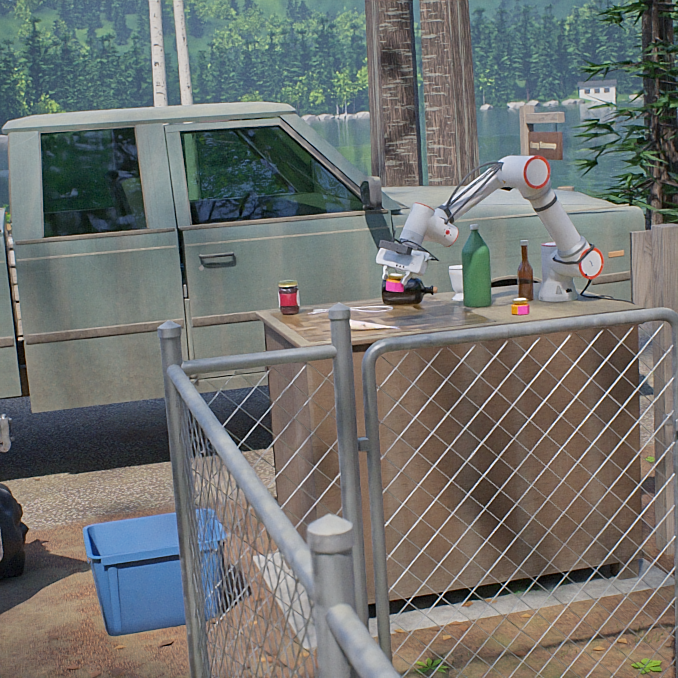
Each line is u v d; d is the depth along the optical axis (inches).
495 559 172.39
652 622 164.09
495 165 171.82
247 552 200.12
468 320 169.29
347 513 114.15
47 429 290.53
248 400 306.95
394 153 505.44
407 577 169.30
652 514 205.81
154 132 239.68
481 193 172.34
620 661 153.45
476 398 167.57
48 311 232.54
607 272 262.23
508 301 183.50
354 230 246.05
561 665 153.38
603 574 181.30
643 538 195.05
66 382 236.62
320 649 53.63
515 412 169.45
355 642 49.30
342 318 110.48
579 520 174.87
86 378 237.45
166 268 237.23
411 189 286.35
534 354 168.75
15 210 230.78
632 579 178.76
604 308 172.29
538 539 173.65
